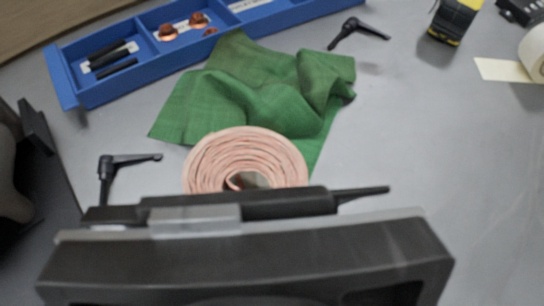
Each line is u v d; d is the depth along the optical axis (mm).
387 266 72
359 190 103
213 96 288
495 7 422
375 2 395
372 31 362
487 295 227
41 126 258
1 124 208
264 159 177
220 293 71
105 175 253
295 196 94
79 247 80
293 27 361
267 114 263
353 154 286
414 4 400
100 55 318
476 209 265
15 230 226
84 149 275
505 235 253
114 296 70
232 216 86
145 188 262
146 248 81
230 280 71
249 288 71
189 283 70
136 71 291
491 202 268
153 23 342
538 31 302
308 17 362
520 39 389
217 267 75
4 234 224
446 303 225
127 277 71
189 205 91
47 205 240
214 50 321
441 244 78
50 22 326
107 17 362
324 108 296
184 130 275
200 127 274
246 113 294
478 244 249
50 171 255
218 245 82
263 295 73
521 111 323
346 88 288
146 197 95
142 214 91
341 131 297
